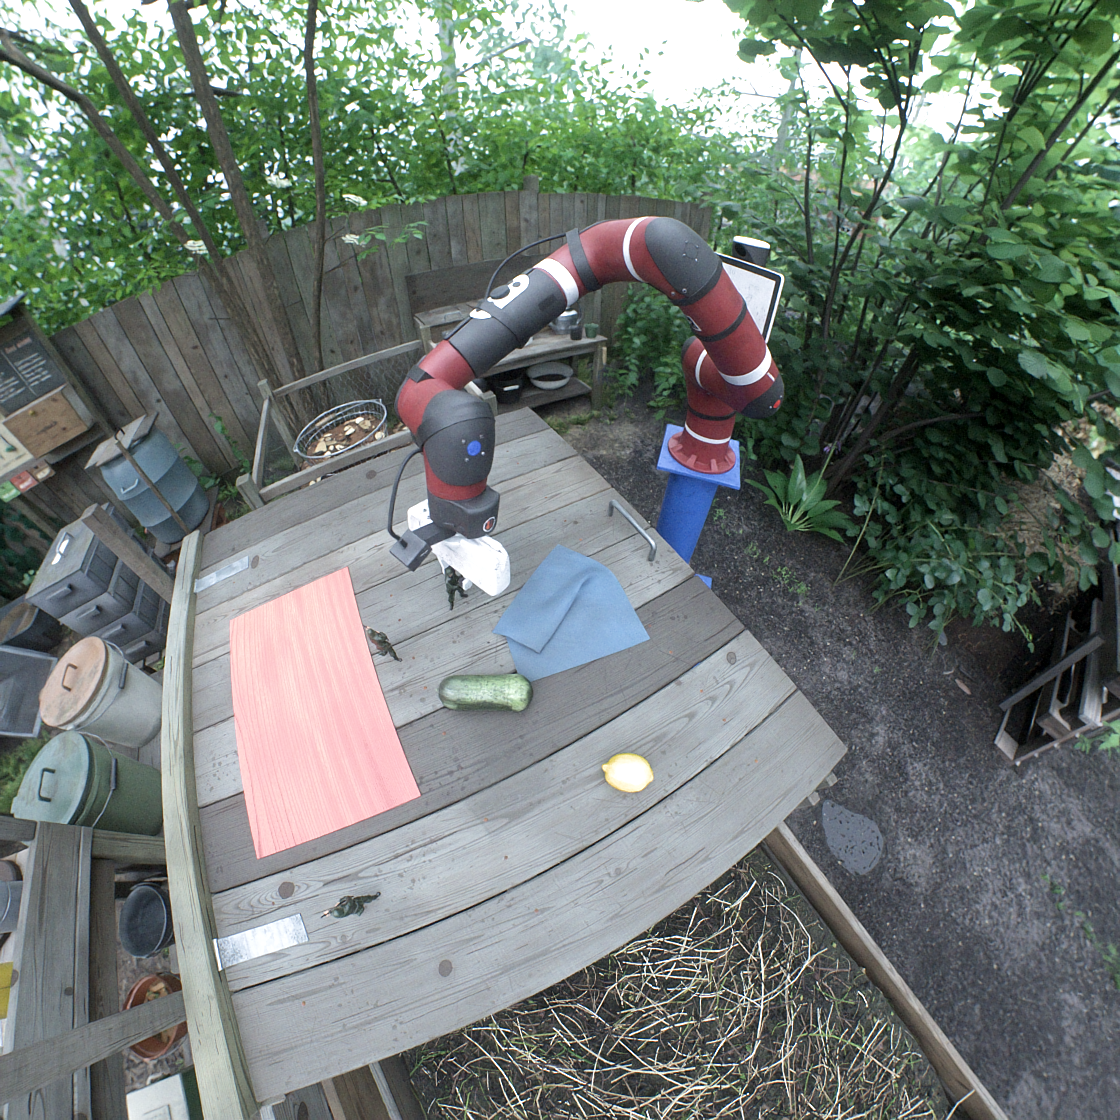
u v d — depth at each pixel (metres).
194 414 1.937
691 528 1.250
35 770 0.481
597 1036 0.389
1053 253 0.812
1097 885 0.647
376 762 0.501
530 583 0.716
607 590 0.705
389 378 2.644
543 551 0.768
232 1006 0.245
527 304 0.510
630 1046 0.370
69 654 0.704
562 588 0.702
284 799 0.446
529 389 2.779
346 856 0.408
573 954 0.342
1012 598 1.006
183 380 1.759
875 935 0.804
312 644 0.623
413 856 0.420
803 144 4.638
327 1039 0.243
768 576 1.901
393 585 0.714
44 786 0.465
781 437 2.054
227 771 0.460
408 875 0.402
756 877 0.612
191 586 0.680
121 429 1.210
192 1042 0.193
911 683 1.446
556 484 0.895
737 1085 0.298
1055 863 0.761
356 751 0.509
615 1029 0.396
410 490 0.889
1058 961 0.542
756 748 0.515
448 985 0.309
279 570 0.734
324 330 2.134
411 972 0.316
